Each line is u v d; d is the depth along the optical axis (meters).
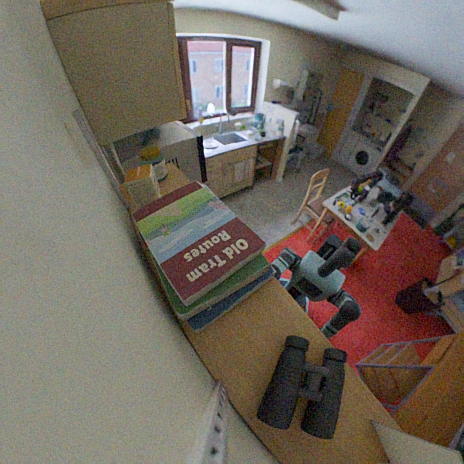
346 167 3.531
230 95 1.932
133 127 0.433
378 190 1.897
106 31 0.194
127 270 0.187
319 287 0.855
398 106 2.030
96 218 0.161
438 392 0.532
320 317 1.744
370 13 0.454
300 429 0.201
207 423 0.094
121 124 0.403
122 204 0.401
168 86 0.394
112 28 0.195
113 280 0.132
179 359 0.172
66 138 0.142
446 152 1.852
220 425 0.105
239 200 2.644
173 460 0.051
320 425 0.170
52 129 0.107
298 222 2.457
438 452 0.074
